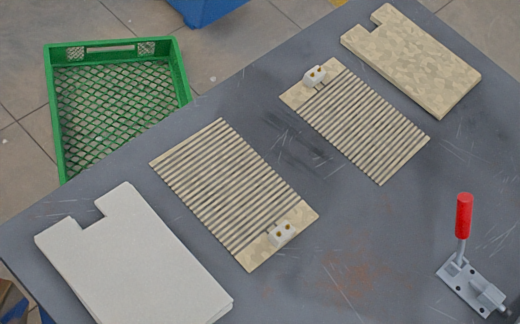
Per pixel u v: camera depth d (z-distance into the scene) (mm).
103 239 936
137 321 884
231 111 1138
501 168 1193
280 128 1140
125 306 892
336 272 1015
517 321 1019
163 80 2153
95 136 1990
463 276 1051
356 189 1104
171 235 961
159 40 2133
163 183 1037
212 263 982
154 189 1028
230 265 986
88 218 979
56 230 929
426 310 1011
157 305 901
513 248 1105
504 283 1065
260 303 963
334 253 1032
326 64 1238
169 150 1068
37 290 907
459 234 985
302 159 1115
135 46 2127
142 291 908
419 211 1107
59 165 1819
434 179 1149
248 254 998
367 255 1042
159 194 1025
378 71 1257
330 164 1121
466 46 1348
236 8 2327
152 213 974
